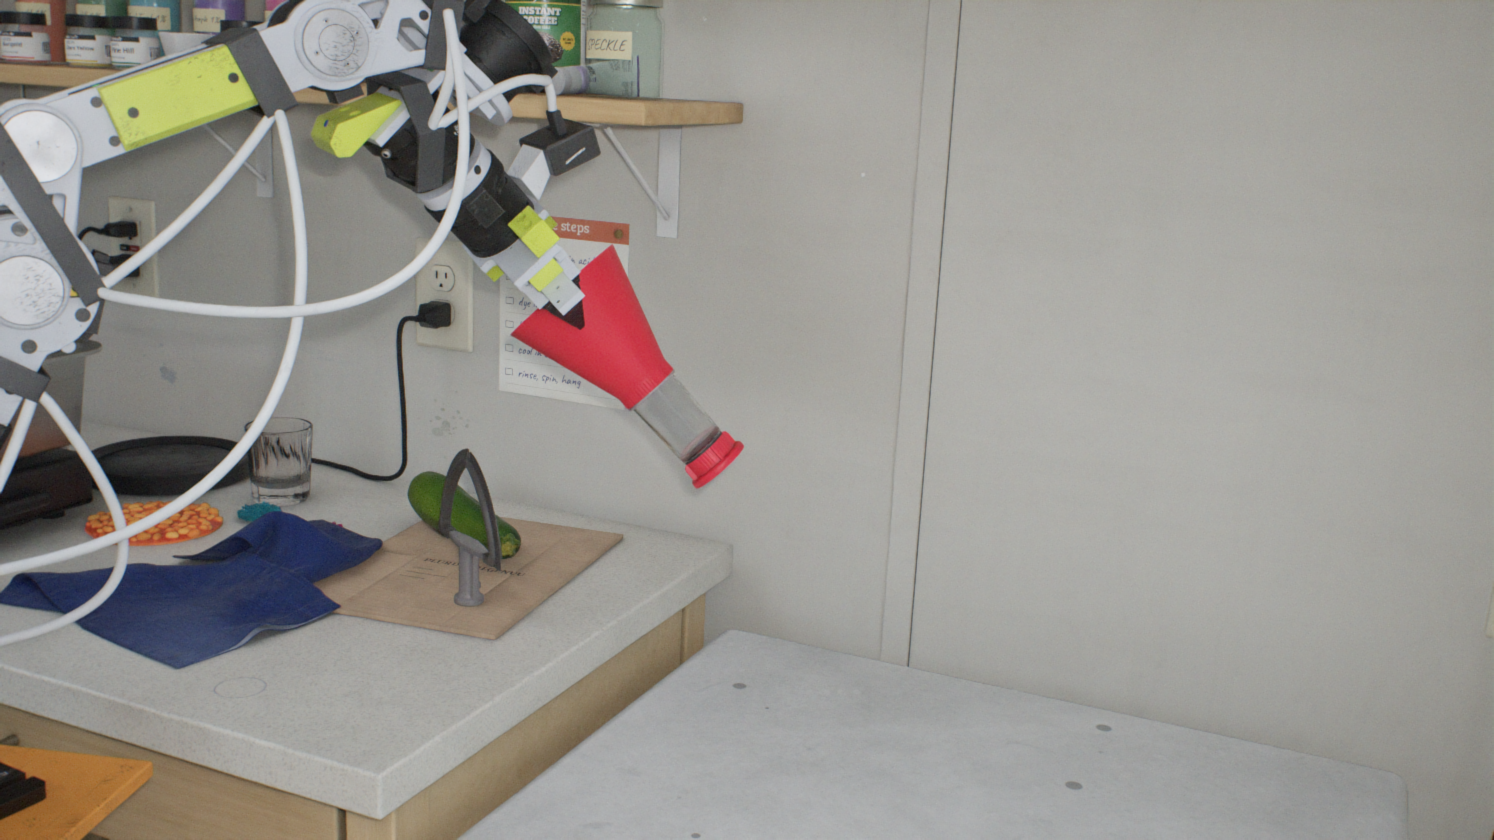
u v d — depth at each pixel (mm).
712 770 1104
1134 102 1252
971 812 1060
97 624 1191
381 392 1663
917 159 1339
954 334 1362
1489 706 1230
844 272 1396
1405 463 1219
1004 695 1266
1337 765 1164
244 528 1309
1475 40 1136
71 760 989
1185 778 1129
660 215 1462
